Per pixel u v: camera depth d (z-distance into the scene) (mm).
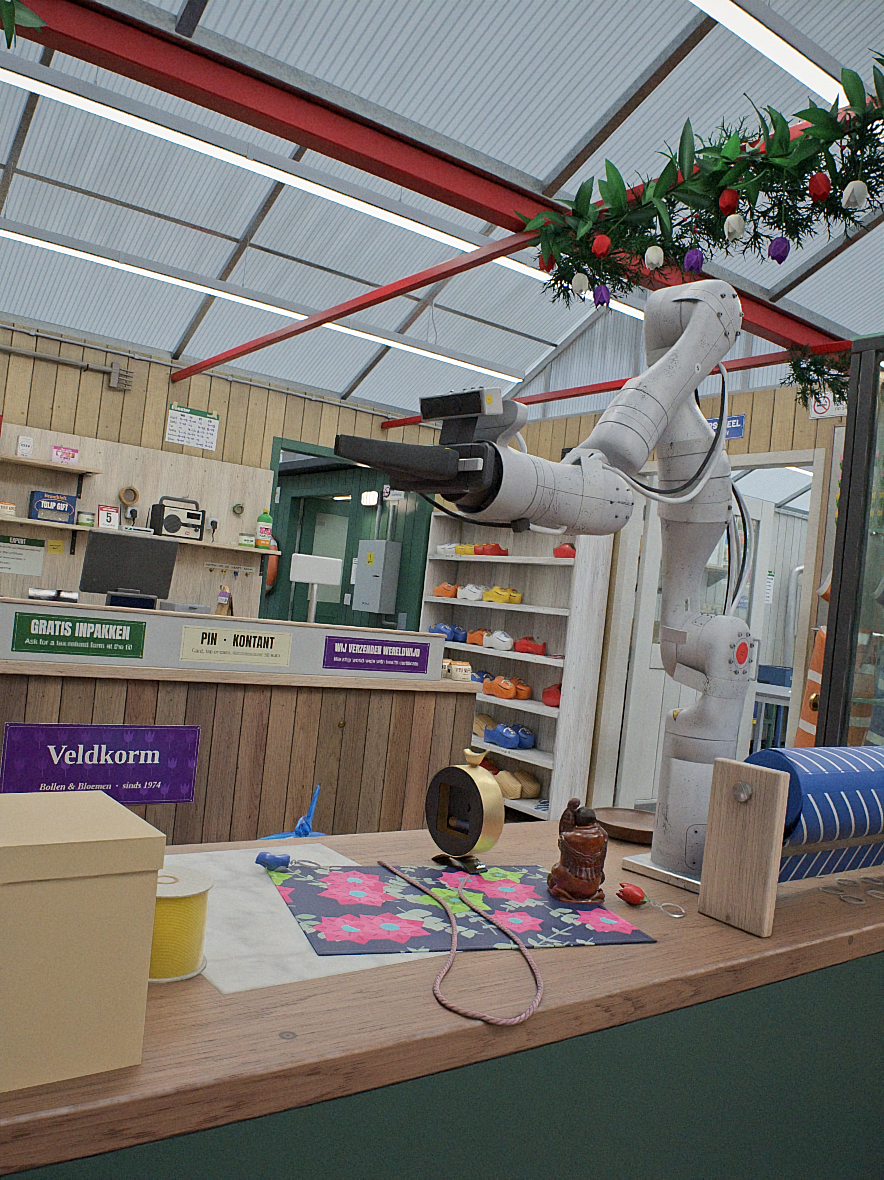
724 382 1144
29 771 2770
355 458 798
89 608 2820
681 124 2536
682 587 1200
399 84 2280
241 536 5282
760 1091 944
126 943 585
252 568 5467
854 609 1668
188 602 5253
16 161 3835
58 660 2778
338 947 832
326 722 3360
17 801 637
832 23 2296
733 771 1030
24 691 2753
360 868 1084
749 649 1189
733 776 1029
